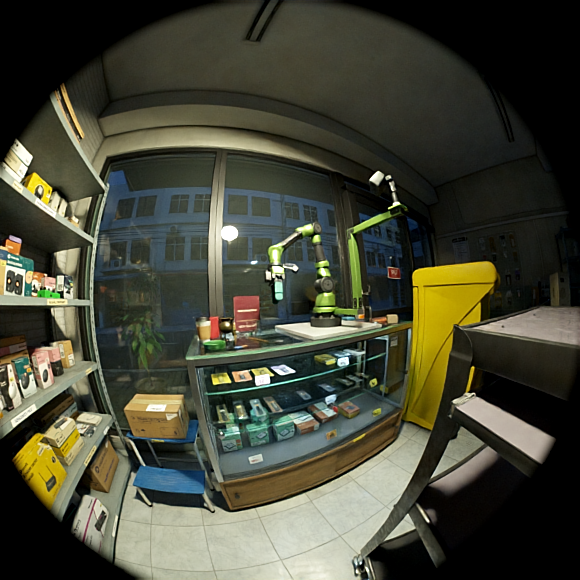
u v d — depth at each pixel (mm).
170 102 732
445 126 850
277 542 368
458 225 1925
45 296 365
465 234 1839
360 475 776
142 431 629
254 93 967
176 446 1017
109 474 449
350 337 771
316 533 409
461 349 183
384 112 1033
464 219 1791
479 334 151
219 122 1087
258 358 624
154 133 934
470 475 140
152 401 745
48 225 327
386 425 948
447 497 127
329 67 631
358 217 1562
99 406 832
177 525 378
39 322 468
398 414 997
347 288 1603
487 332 137
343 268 1610
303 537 392
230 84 819
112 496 330
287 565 221
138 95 590
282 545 348
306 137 1370
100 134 642
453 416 143
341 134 1320
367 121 1232
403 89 643
